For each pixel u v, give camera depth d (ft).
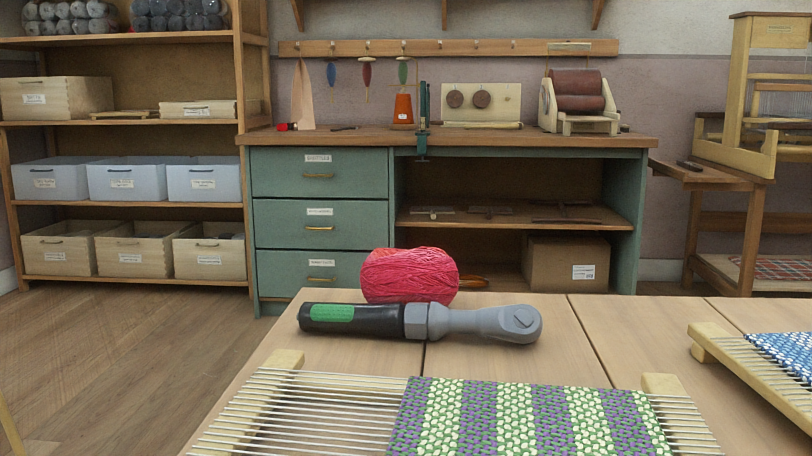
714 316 2.191
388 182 7.900
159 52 9.804
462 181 9.786
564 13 9.217
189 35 8.368
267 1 9.562
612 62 9.322
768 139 7.070
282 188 8.016
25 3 9.787
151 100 10.004
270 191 8.040
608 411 1.356
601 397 1.419
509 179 9.712
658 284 9.884
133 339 7.790
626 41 9.231
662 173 8.549
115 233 9.853
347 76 9.731
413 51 9.430
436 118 9.765
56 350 7.437
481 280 8.798
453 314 1.963
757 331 2.051
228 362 7.160
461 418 1.335
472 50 9.349
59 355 7.297
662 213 9.800
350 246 8.122
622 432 1.272
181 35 8.378
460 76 9.577
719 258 9.108
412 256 2.058
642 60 9.275
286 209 8.079
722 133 8.988
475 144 7.504
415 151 7.793
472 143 7.504
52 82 8.724
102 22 8.846
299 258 8.225
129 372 6.886
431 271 2.050
